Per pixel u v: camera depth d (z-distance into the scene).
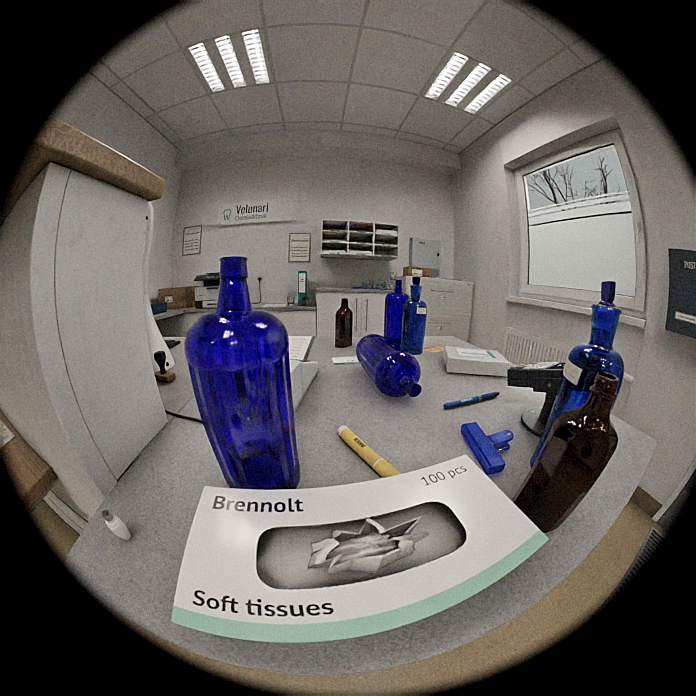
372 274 2.344
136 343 0.194
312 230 2.153
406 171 2.127
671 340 0.282
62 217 0.056
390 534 0.107
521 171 1.253
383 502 0.128
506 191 1.410
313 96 1.168
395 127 1.628
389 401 0.375
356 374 0.492
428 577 0.066
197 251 1.987
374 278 2.357
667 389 0.277
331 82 1.002
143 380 0.203
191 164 1.614
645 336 0.453
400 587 0.062
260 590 0.053
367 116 1.478
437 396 0.388
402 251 2.334
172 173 1.535
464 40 0.402
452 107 1.163
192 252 1.978
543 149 0.902
